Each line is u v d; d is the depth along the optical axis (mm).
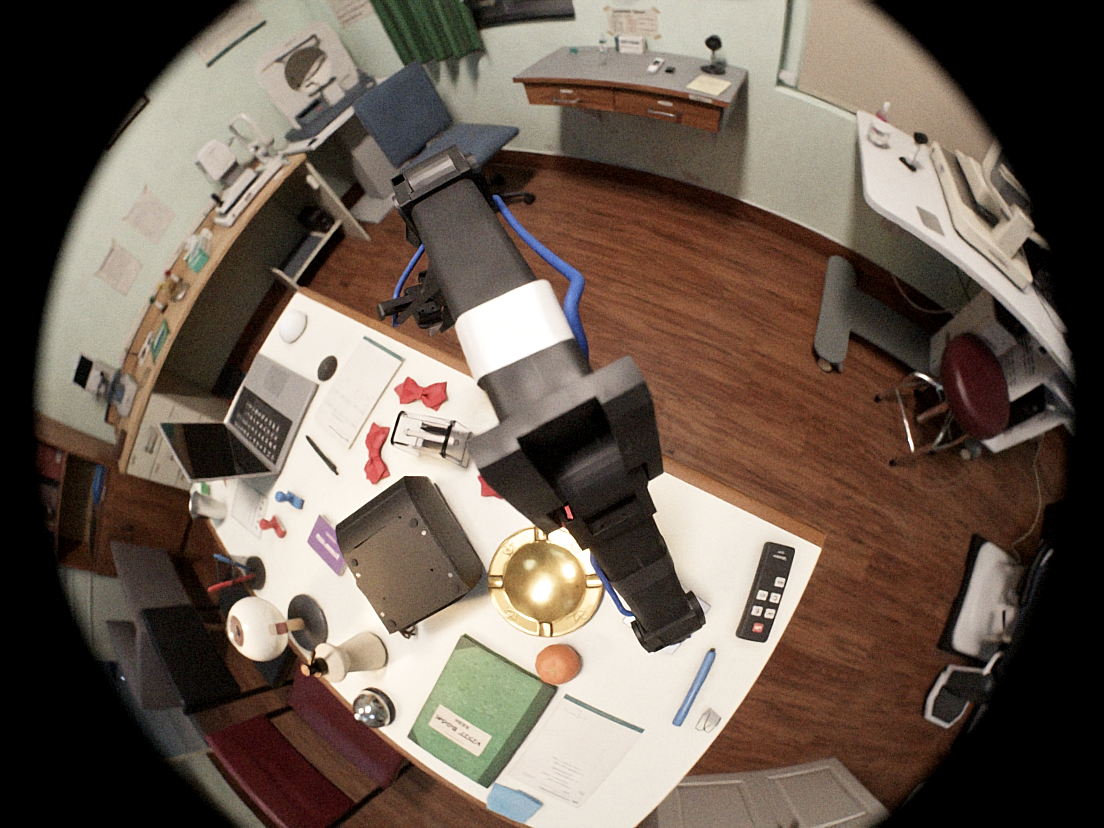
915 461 1050
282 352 808
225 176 1102
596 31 940
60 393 701
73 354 752
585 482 217
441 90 1534
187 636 658
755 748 866
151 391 1076
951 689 571
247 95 1060
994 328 623
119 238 822
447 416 647
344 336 766
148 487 1272
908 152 574
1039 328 344
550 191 1812
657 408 1347
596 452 218
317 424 707
